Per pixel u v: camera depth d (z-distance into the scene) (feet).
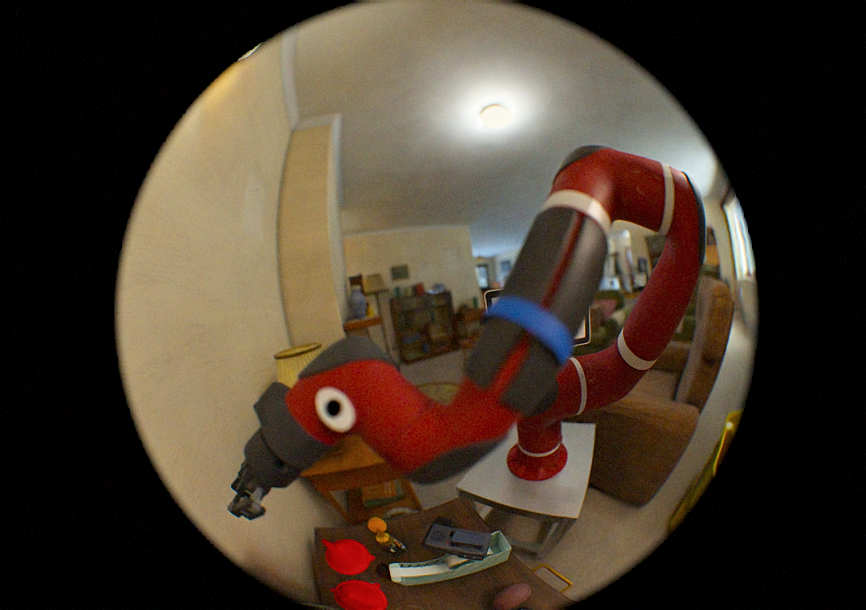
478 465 1.744
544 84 1.858
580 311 0.437
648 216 0.402
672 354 1.876
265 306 2.057
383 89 2.192
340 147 3.760
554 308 0.430
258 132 1.108
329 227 3.118
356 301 3.469
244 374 1.276
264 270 2.099
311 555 0.549
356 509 1.928
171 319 0.417
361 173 5.362
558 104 2.434
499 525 1.786
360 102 2.412
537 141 4.351
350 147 3.919
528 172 6.500
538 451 1.382
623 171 0.381
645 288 0.660
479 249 22.766
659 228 0.393
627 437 1.373
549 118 3.115
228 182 0.924
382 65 1.485
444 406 0.578
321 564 0.388
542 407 1.145
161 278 0.302
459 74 1.961
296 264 2.764
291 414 0.492
